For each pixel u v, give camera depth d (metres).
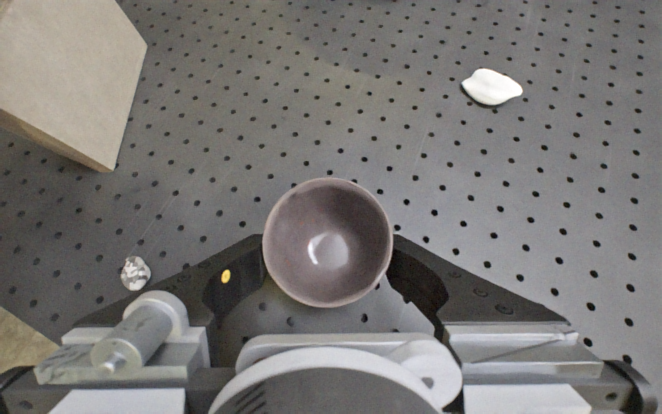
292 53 0.287
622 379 0.068
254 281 0.133
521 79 0.258
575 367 0.068
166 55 0.296
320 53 0.285
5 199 0.236
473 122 0.242
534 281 0.189
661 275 0.187
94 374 0.065
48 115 0.186
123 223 0.222
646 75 0.253
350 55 0.282
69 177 0.241
